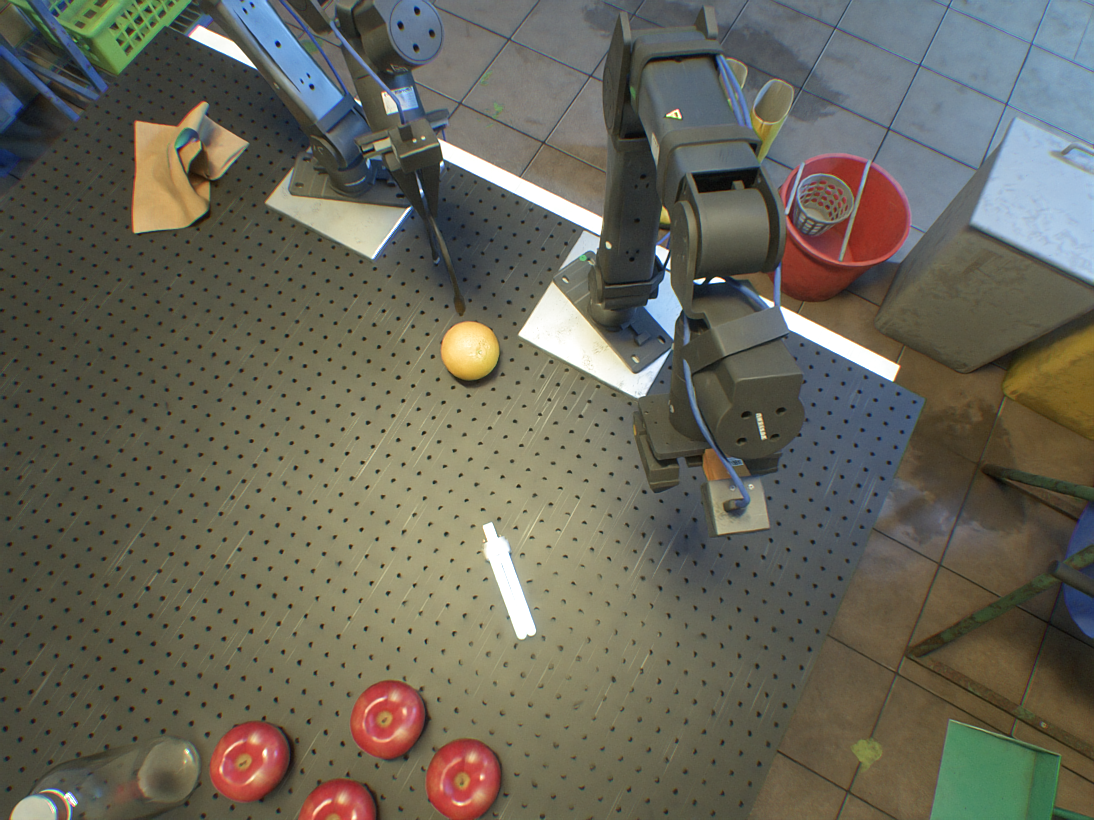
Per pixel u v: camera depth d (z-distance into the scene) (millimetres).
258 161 1071
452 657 856
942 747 1586
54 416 946
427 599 877
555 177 2042
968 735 1591
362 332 986
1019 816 1539
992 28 2234
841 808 1549
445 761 758
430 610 873
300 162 1042
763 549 898
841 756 1581
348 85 2139
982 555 1719
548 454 934
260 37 818
